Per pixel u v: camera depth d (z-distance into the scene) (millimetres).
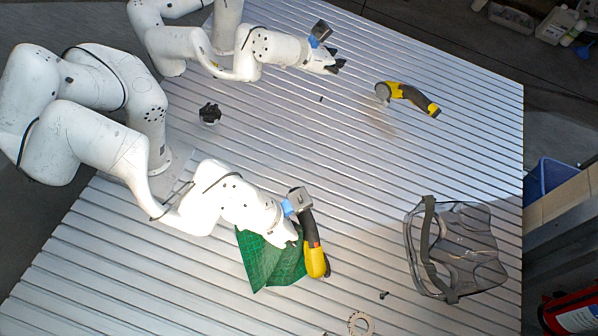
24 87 683
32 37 2332
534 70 3231
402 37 1805
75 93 809
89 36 2425
